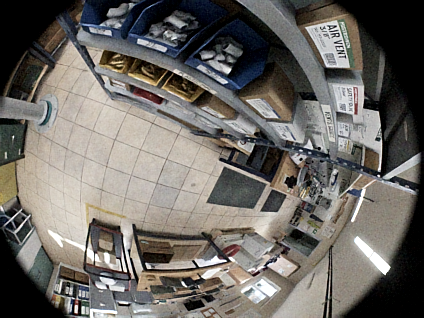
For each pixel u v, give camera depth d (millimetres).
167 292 724
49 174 648
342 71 77
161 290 729
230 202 2056
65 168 805
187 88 547
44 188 589
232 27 208
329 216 3023
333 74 98
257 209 2552
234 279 2815
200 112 638
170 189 1525
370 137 251
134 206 1351
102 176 1098
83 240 975
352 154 579
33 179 448
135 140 1205
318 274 1332
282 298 1563
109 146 1079
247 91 341
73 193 900
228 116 588
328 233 2669
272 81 272
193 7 132
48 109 433
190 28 196
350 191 849
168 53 217
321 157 370
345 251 929
